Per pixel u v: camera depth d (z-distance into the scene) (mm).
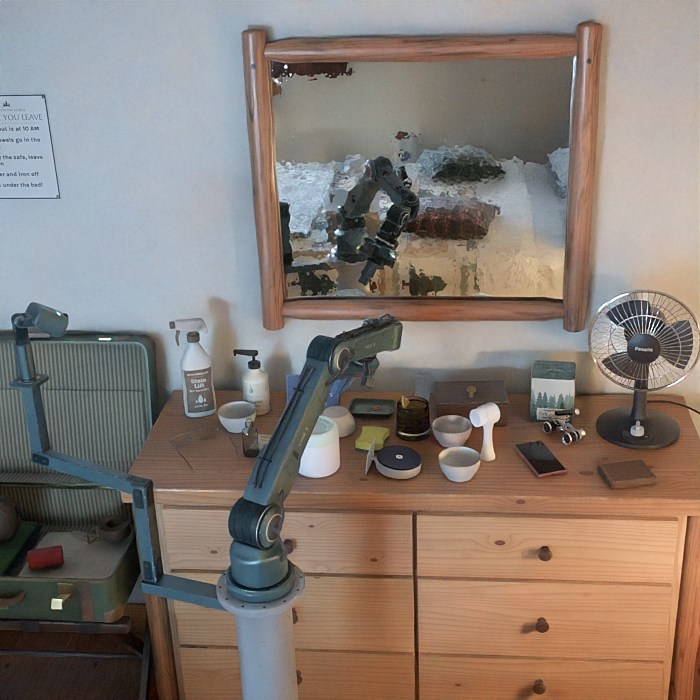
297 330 3041
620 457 2711
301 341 3053
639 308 2647
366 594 2741
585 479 2624
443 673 2822
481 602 2720
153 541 2223
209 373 2933
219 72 2765
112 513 3141
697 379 2993
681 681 2778
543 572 2667
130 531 3018
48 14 2744
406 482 2638
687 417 2884
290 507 2679
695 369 2981
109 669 3369
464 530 2637
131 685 3299
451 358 3033
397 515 2637
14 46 2785
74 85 2813
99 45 2764
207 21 2716
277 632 2205
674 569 2652
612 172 2779
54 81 2813
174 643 2887
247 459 2761
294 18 2694
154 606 2833
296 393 2214
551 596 2693
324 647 2822
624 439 2754
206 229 2942
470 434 2839
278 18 2697
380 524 2652
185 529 2710
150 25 2732
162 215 2937
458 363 3038
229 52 2742
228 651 2856
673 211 2807
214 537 2712
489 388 2899
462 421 2824
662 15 2613
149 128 2841
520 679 2808
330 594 2751
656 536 2596
